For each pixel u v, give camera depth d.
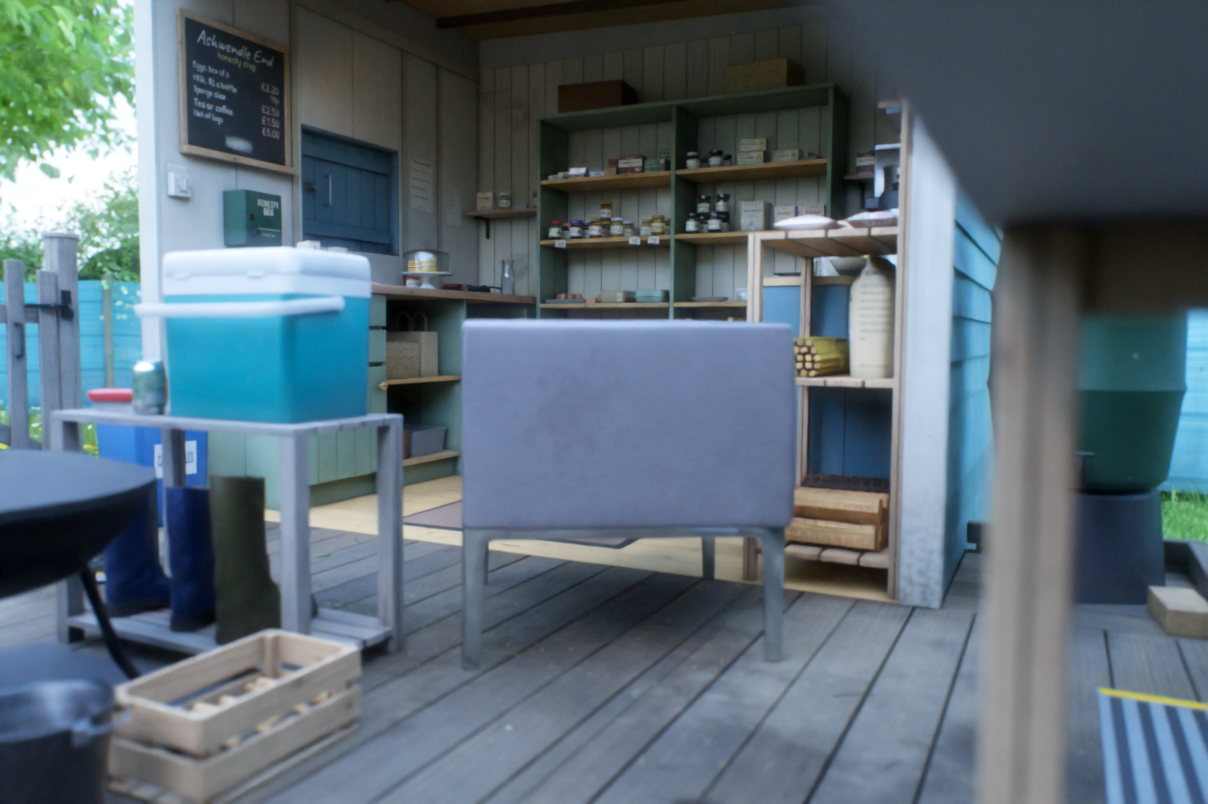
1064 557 0.598
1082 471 2.341
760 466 1.927
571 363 1.877
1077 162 0.389
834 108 4.287
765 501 1.935
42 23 8.959
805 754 1.543
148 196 3.585
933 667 1.954
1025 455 0.604
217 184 3.827
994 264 3.901
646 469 1.906
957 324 2.628
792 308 3.192
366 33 4.581
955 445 2.627
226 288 1.825
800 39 4.622
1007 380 0.607
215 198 3.821
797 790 1.420
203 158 3.760
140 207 3.609
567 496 1.895
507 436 1.875
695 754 1.540
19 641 2.074
